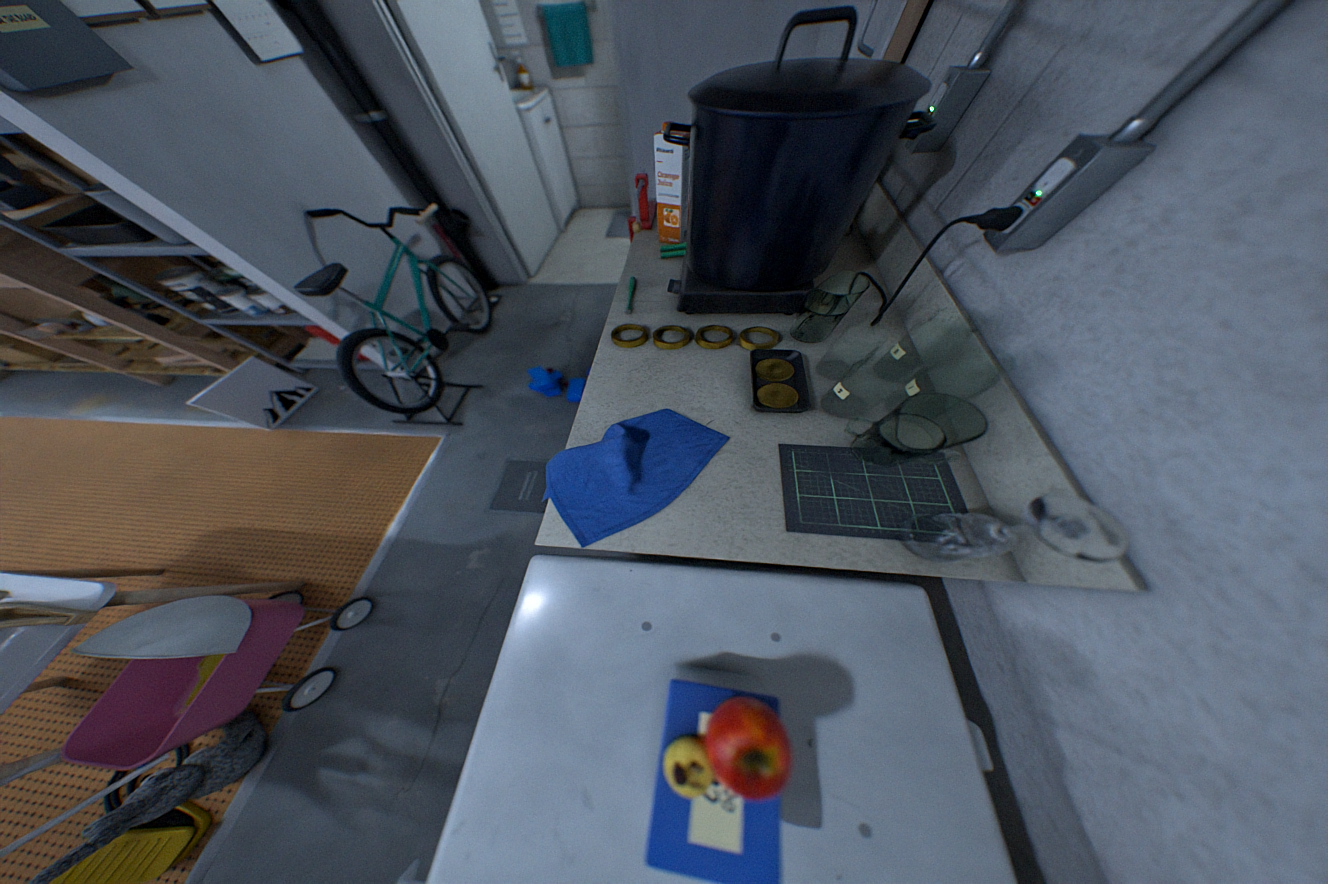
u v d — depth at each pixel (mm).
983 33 478
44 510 1438
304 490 1422
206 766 830
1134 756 263
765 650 348
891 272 632
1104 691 284
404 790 883
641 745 311
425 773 900
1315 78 211
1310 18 214
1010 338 397
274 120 1108
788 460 439
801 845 271
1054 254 356
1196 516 243
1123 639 276
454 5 1404
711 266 524
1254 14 222
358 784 895
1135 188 294
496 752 314
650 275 714
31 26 677
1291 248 214
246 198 1057
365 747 938
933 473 417
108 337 1429
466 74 1507
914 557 365
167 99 887
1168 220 271
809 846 271
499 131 1780
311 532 1311
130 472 1529
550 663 352
